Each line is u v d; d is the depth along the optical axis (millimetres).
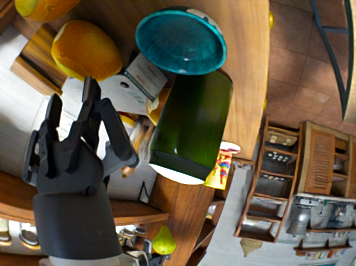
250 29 130
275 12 690
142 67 222
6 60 168
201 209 800
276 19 739
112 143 120
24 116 267
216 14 127
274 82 1355
